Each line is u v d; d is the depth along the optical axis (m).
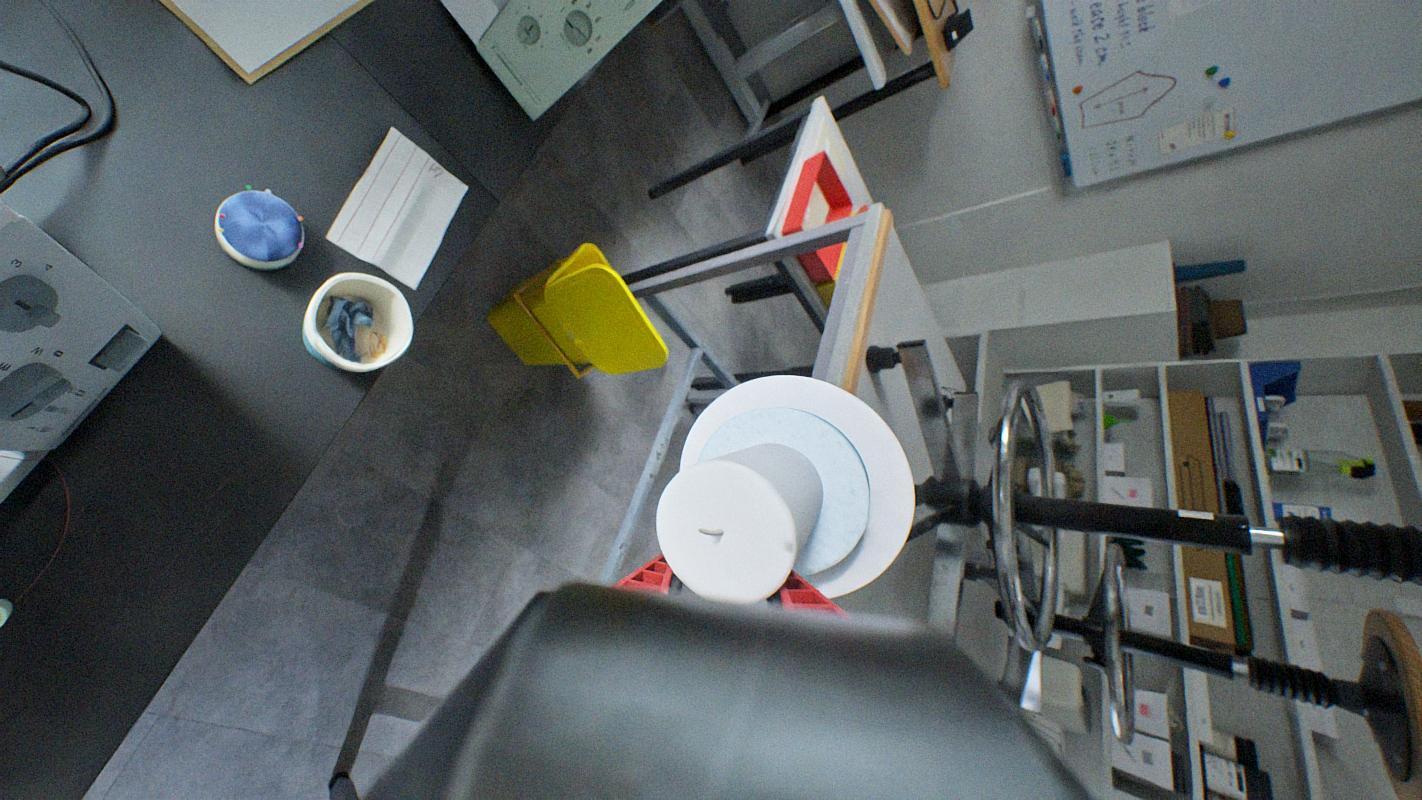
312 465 0.530
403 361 1.319
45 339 0.284
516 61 0.663
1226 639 1.839
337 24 0.569
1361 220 2.011
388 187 0.599
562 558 1.625
